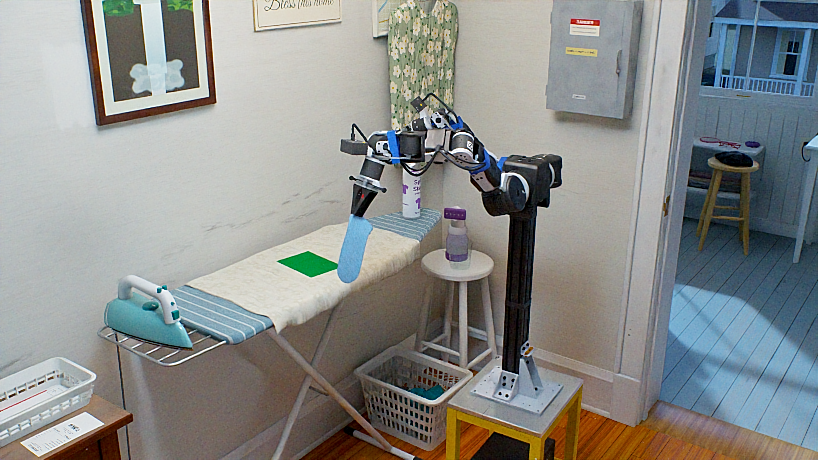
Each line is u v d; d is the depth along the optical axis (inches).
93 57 76.53
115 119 79.91
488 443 104.02
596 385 127.24
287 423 100.85
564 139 119.22
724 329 156.75
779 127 201.09
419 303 136.84
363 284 92.82
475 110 127.13
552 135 120.23
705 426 124.70
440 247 138.70
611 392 125.93
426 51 118.02
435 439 118.24
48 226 77.17
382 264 95.63
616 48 106.97
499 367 104.85
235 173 95.71
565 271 125.44
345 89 109.11
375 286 124.89
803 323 159.43
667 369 141.85
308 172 106.44
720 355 146.80
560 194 122.19
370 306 124.91
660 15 105.20
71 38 75.10
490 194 83.84
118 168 82.25
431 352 142.72
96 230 81.64
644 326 118.93
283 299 85.70
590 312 124.80
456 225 125.65
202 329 79.90
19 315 76.62
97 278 82.93
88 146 78.90
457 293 139.75
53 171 76.40
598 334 125.03
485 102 125.62
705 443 120.44
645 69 109.04
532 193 88.31
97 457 72.80
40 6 72.03
